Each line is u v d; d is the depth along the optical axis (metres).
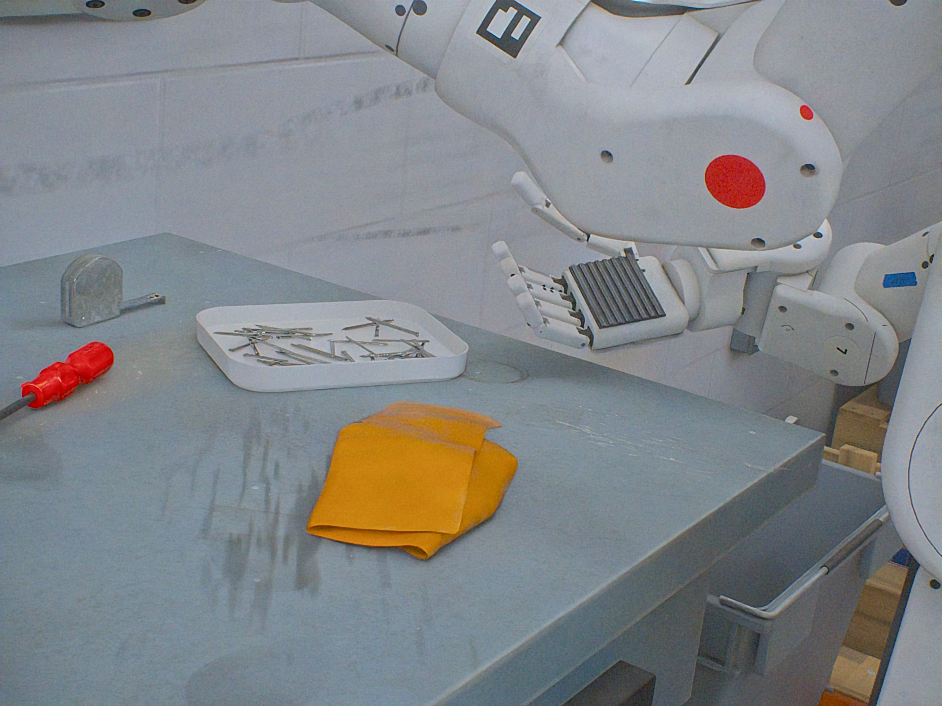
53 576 0.830
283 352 1.181
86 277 1.206
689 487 1.033
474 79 0.775
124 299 1.296
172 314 1.271
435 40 0.776
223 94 1.527
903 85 0.683
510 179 2.029
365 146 1.745
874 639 1.744
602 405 1.167
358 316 1.289
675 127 0.715
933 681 0.896
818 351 1.228
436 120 1.849
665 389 1.216
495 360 1.241
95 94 1.388
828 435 3.487
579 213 0.773
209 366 1.162
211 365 1.165
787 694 1.518
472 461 0.961
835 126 0.704
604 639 0.904
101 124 1.403
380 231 1.813
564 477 1.028
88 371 1.084
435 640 0.805
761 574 1.705
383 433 0.952
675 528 0.968
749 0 0.781
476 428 0.988
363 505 0.904
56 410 1.051
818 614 1.494
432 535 0.890
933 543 0.819
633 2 0.805
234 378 1.124
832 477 1.648
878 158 3.261
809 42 0.686
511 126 0.782
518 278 1.168
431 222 1.899
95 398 1.079
